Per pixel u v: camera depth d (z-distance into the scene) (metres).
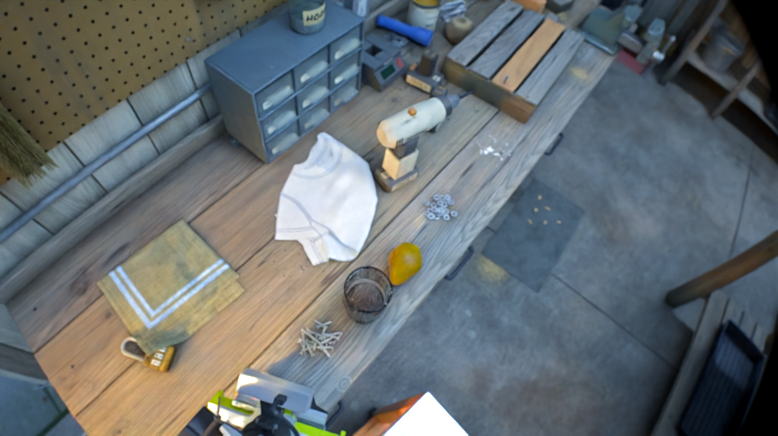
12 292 0.710
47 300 0.719
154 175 0.837
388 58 0.975
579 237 1.807
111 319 0.707
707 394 1.247
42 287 0.731
